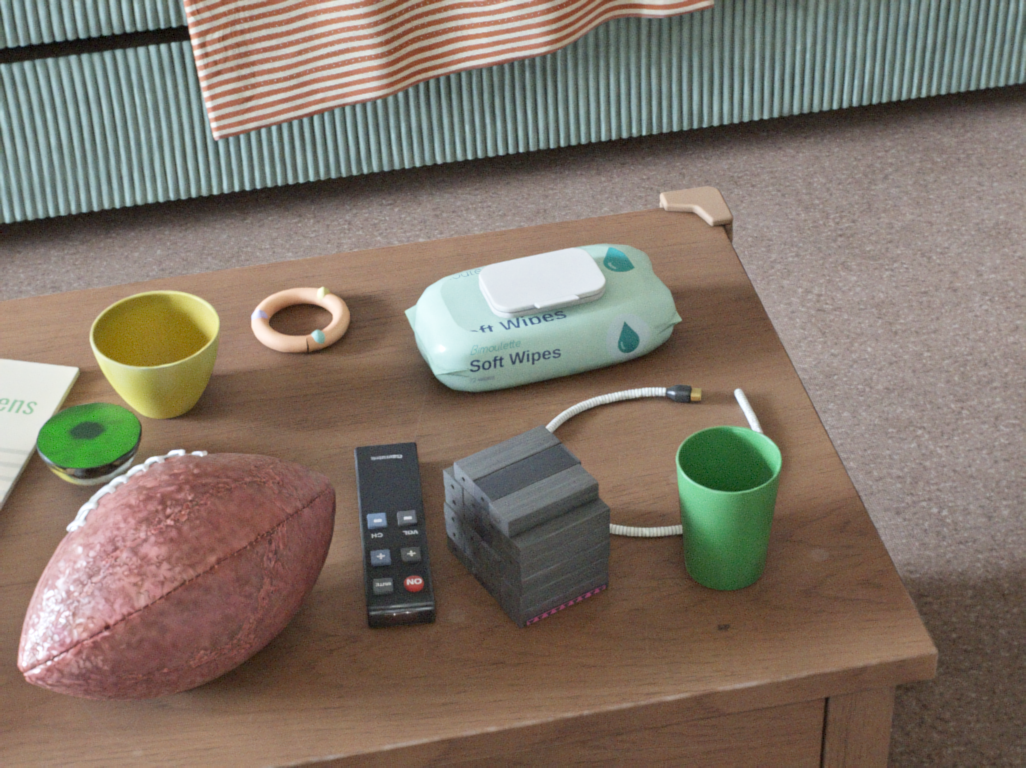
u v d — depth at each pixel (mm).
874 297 2673
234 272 1971
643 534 1689
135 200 2743
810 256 2741
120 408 1765
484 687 1577
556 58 2743
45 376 1854
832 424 2494
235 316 1921
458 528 1654
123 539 1493
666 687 1572
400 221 2823
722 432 1636
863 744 1667
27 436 1795
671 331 1860
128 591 1480
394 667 1594
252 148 2730
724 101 2830
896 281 2697
